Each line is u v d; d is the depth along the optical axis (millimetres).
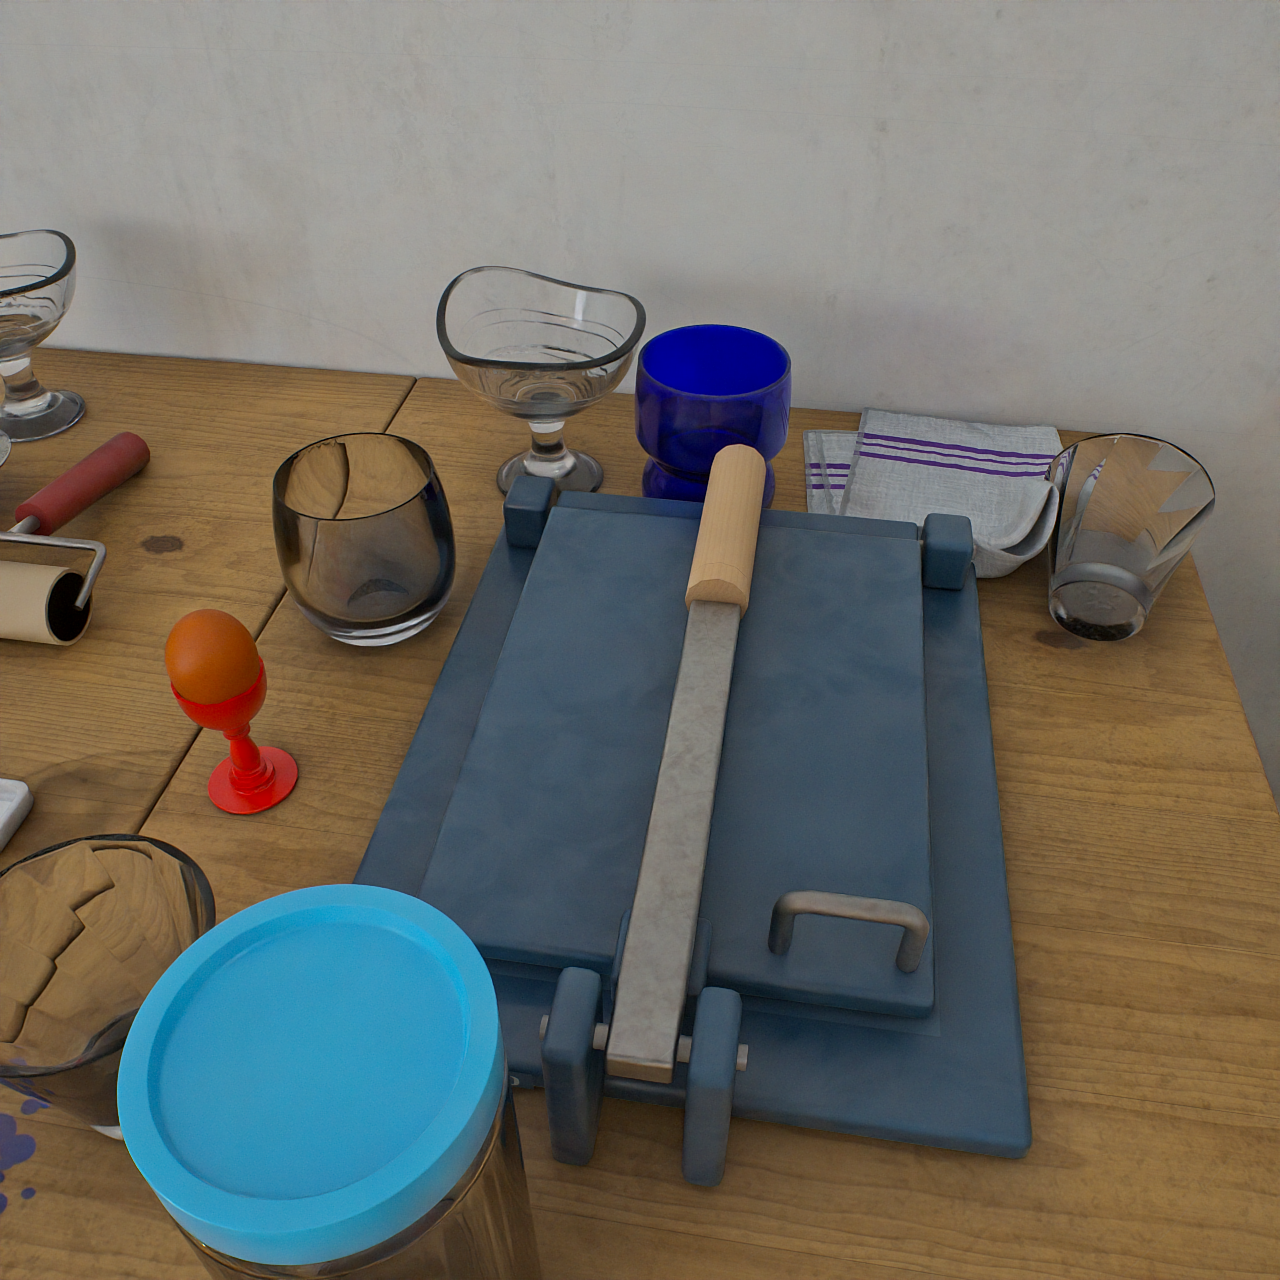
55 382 787
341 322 783
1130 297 685
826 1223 370
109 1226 368
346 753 526
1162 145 626
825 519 587
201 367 803
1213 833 491
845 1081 386
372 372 805
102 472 656
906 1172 382
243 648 454
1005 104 625
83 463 653
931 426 738
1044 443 716
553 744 470
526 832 438
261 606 605
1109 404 733
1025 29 600
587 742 470
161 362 809
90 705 549
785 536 567
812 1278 357
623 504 596
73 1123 394
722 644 475
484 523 662
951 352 727
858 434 728
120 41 678
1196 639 587
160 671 567
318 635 588
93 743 530
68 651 578
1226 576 805
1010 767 520
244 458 714
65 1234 366
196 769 518
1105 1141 390
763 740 471
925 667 541
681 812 407
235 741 490
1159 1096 402
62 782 512
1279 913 460
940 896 443
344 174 712
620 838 435
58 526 621
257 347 806
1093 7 588
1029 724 541
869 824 440
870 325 723
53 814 498
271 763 511
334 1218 207
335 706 549
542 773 459
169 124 708
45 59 693
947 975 417
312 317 783
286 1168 219
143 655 576
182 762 523
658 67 641
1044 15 594
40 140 728
